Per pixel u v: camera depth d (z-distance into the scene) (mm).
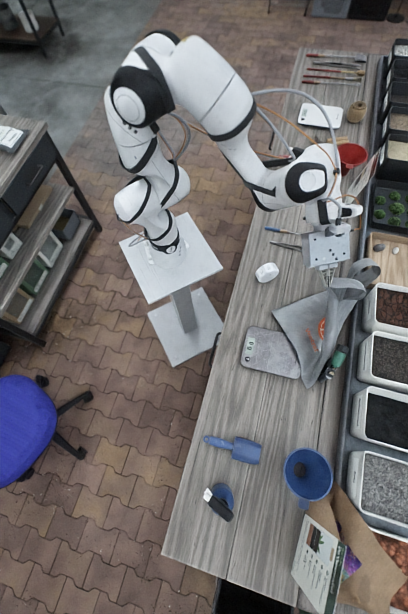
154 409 1840
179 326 2029
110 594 1505
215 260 1194
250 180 743
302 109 1424
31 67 3368
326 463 786
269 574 775
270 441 896
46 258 2025
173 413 1824
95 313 2121
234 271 2181
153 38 570
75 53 3421
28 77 3296
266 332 1006
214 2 3661
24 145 1514
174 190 869
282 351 978
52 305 2028
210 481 866
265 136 2702
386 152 1168
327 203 703
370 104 1440
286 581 767
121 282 2206
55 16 3410
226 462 882
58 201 1901
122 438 1787
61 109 3041
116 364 1966
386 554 700
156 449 1752
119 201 850
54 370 1977
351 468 821
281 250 1153
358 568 678
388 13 3333
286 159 710
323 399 936
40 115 3025
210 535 816
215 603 1124
